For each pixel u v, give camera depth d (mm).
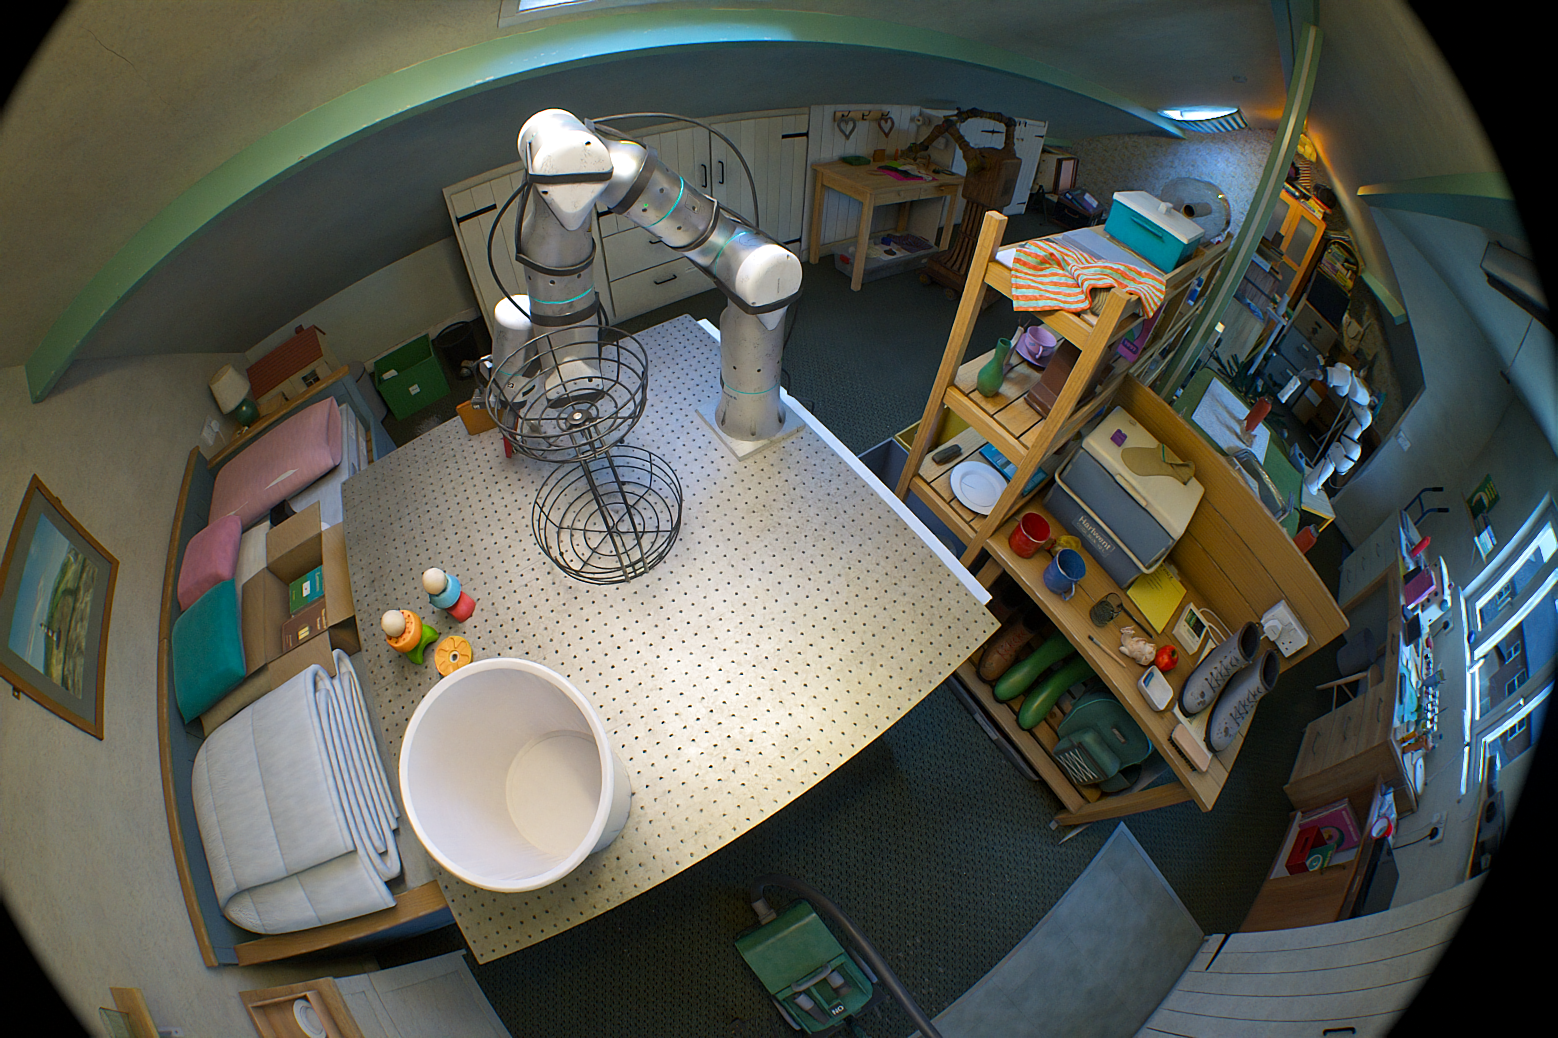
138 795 452
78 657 414
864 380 2595
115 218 356
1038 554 1112
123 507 788
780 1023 989
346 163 1050
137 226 459
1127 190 4493
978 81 2217
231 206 654
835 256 3438
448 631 841
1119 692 897
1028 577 1076
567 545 955
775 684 801
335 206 1281
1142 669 915
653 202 653
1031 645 1583
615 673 809
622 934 1171
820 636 849
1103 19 1082
